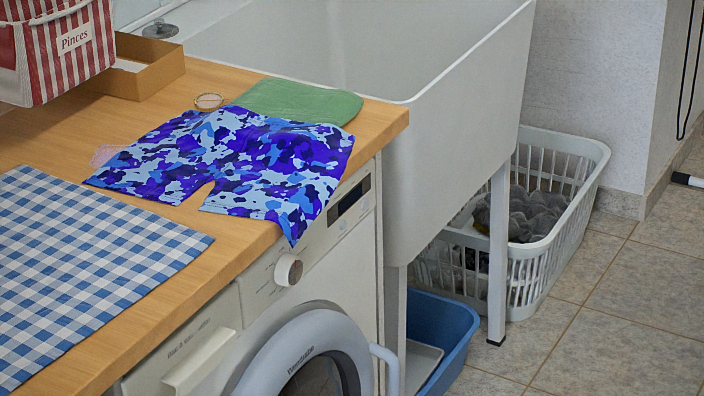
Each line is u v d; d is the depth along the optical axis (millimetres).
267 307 1538
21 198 1484
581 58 2937
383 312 1906
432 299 2578
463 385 2508
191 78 1802
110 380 1205
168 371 1363
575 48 2933
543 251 2576
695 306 2732
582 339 2635
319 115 1645
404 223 1939
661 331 2653
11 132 1659
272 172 1530
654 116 2923
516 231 2892
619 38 2857
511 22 2091
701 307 2728
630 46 2851
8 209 1465
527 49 2217
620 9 2819
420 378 2520
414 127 1838
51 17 1540
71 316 1263
